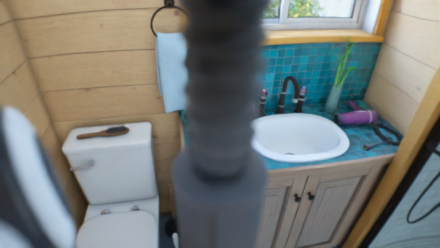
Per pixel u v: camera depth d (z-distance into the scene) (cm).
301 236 135.3
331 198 117.6
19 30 95.4
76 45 103.5
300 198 107.9
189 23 8.6
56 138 125.5
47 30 97.8
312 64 126.4
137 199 136.2
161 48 102.5
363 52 127.2
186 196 11.9
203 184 12.4
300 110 133.0
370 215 123.4
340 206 123.3
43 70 106.7
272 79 127.4
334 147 118.7
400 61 115.3
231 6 7.4
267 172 13.1
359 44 124.2
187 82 10.3
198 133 11.0
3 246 6.5
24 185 7.4
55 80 110.3
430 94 86.0
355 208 127.1
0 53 84.0
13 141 7.8
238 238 13.2
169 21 104.5
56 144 124.9
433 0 97.4
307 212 121.0
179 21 105.2
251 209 12.3
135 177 126.4
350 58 128.0
